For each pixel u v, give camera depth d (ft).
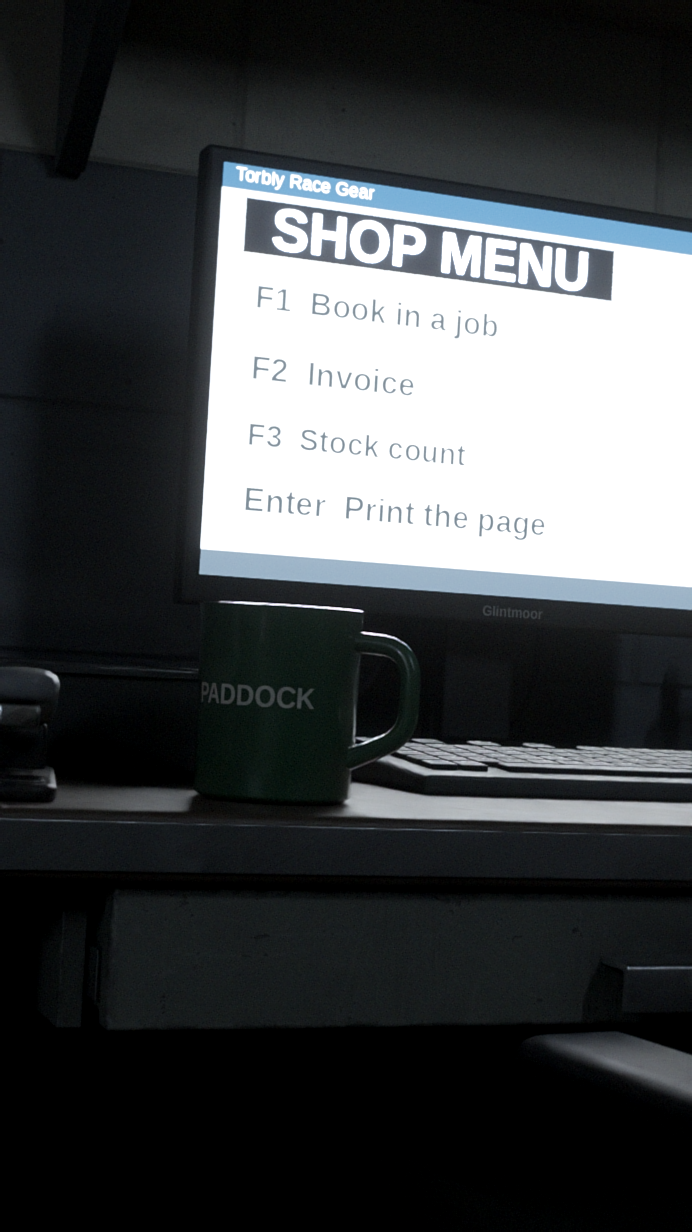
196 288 4.603
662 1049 2.609
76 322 5.270
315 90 5.517
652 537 5.016
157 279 5.351
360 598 4.732
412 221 4.777
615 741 5.856
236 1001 2.918
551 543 4.912
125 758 3.510
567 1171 5.488
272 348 4.649
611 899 3.145
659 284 5.025
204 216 4.597
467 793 3.575
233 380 4.614
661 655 5.913
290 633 3.060
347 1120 5.251
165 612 5.358
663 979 3.082
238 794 3.067
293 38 5.494
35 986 3.088
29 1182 4.941
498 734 5.051
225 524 4.606
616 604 4.980
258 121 5.456
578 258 4.940
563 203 4.931
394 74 5.604
